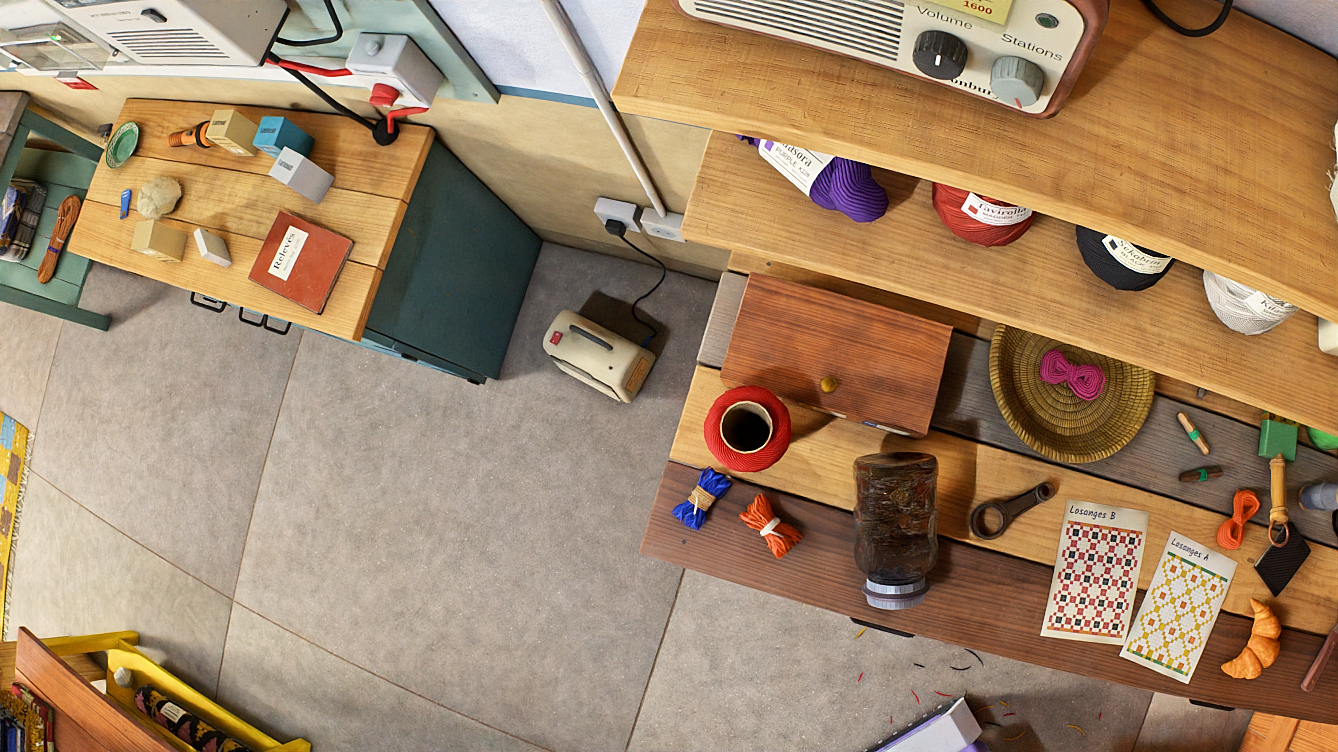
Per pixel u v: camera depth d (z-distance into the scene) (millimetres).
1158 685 1010
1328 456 989
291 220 1443
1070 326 743
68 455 2437
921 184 793
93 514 2373
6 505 2490
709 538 1183
